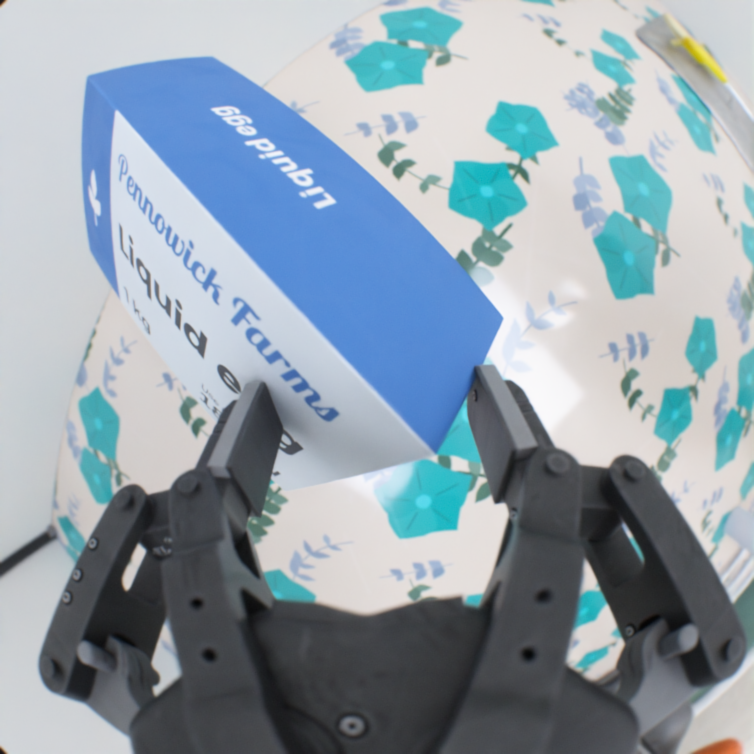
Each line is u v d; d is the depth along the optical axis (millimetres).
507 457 68
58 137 102
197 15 105
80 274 222
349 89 236
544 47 206
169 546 60
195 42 131
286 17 165
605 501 55
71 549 365
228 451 71
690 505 274
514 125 232
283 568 314
